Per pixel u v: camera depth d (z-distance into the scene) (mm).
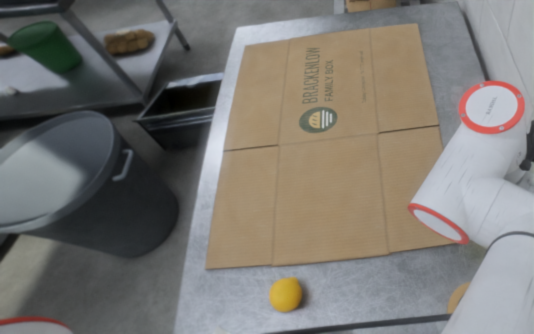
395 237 751
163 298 1419
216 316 654
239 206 794
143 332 1335
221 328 640
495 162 418
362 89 999
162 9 2107
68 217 1119
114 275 1474
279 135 913
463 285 645
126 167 1242
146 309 1389
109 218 1252
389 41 1114
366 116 944
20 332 140
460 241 414
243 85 1020
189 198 1718
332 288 694
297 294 645
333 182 831
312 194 813
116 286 1445
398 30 1144
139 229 1408
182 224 1632
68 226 1146
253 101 983
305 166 857
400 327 648
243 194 813
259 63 1073
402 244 741
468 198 390
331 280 704
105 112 2074
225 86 1031
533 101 747
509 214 375
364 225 768
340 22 1189
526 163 485
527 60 751
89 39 1483
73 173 1454
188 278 699
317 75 1035
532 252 305
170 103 2008
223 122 951
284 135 912
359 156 872
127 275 1475
